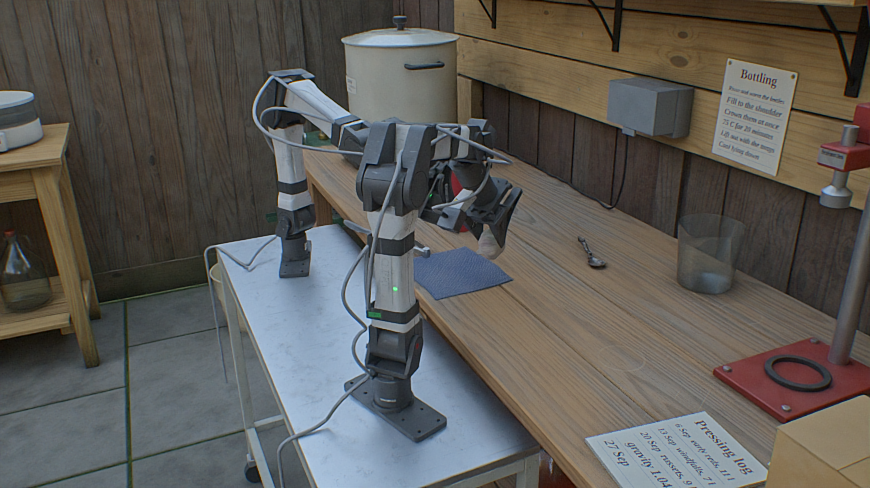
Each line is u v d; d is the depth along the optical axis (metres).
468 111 2.558
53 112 2.815
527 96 2.150
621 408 0.997
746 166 1.401
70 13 2.723
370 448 1.043
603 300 1.303
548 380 1.065
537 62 2.060
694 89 1.497
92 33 2.772
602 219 1.691
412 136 0.992
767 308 1.263
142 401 2.460
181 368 2.652
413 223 1.039
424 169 1.007
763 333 1.183
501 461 1.019
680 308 1.269
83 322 2.590
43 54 2.729
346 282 1.027
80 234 2.863
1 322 2.570
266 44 3.066
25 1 2.644
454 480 0.991
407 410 1.111
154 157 3.042
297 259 1.657
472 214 1.325
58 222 2.426
